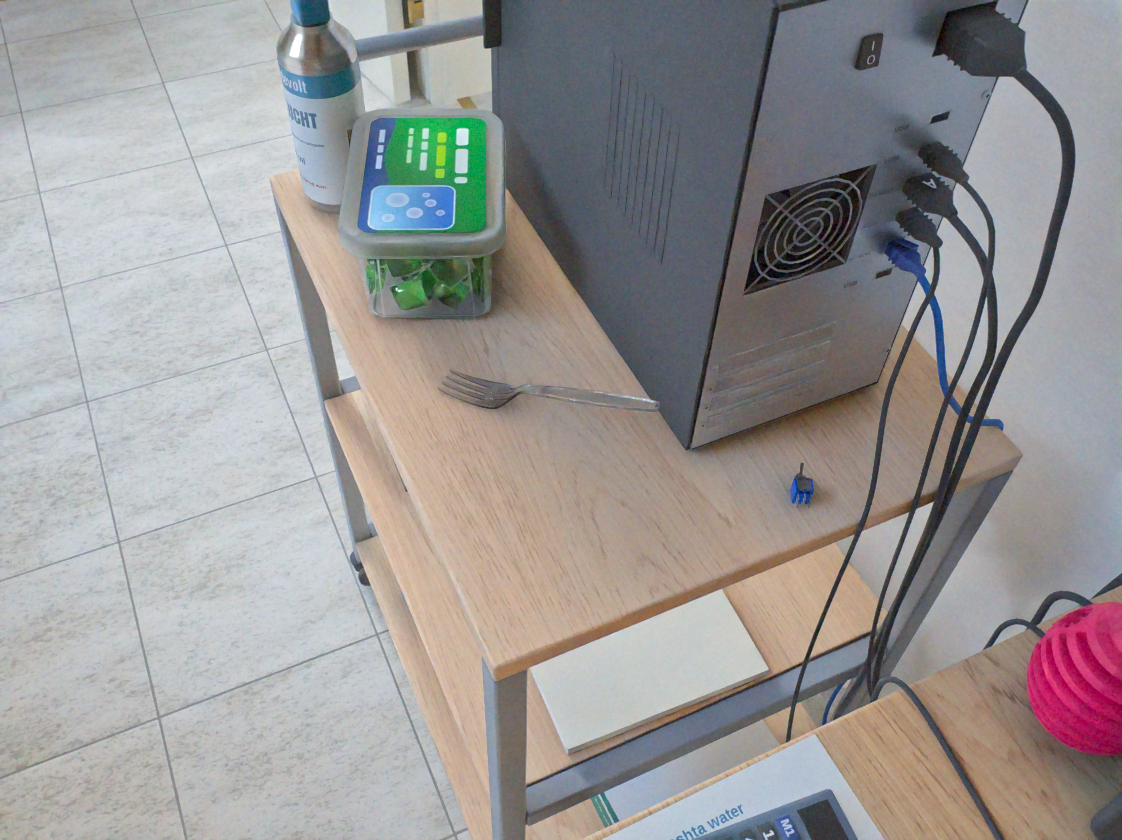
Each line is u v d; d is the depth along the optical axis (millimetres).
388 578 1393
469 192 819
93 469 1644
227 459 1665
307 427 1712
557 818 1194
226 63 2409
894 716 639
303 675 1428
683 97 611
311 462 1666
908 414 813
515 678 685
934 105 607
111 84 2340
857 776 614
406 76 2272
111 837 1282
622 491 756
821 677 994
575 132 776
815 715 1412
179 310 1880
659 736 951
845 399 821
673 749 944
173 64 2400
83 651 1442
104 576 1520
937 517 789
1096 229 777
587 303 864
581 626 684
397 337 851
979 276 906
